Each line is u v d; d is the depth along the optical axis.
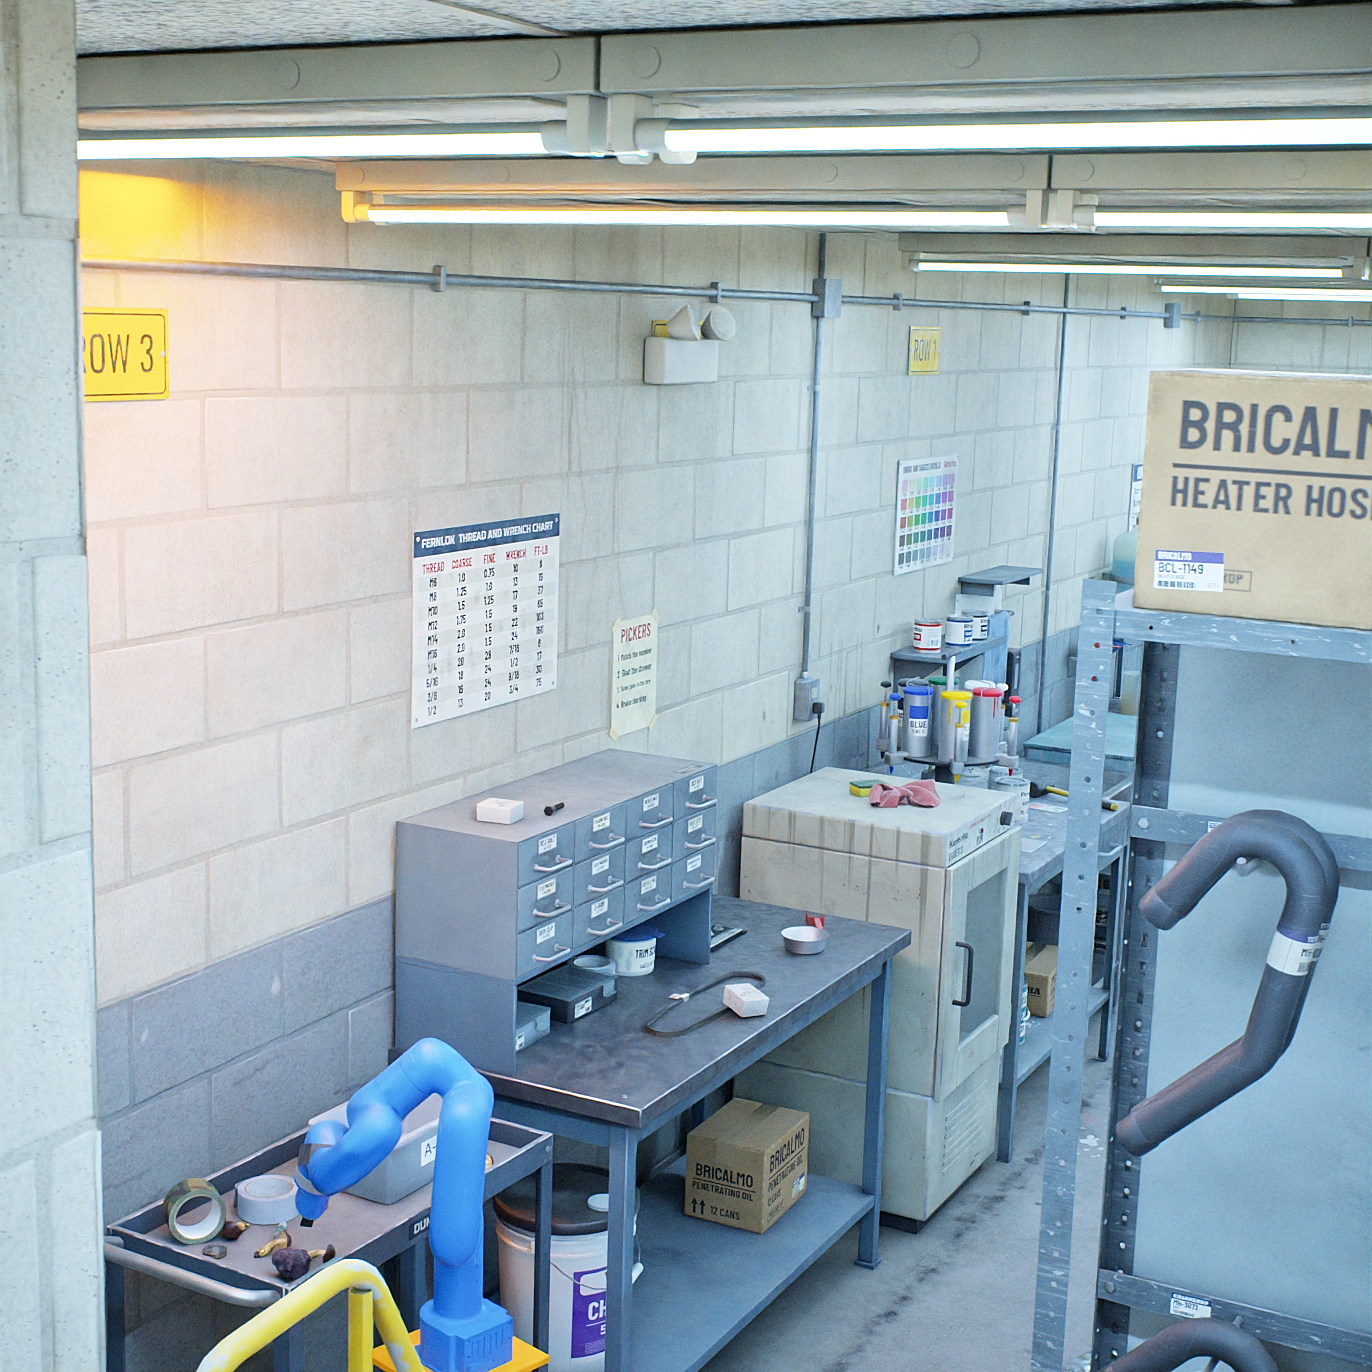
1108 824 6.443
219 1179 3.687
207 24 1.763
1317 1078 2.524
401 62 1.819
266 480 3.674
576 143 1.756
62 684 1.355
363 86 1.842
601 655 4.816
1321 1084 2.523
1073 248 5.240
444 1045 3.277
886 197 3.003
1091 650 2.272
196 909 3.636
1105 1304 2.702
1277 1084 2.549
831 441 5.851
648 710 5.045
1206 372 2.231
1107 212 2.766
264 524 3.683
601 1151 5.092
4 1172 1.360
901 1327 4.961
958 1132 5.577
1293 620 2.183
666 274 4.889
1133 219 2.751
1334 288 7.283
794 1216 5.093
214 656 3.602
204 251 3.466
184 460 3.479
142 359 3.354
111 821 3.420
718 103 1.738
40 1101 1.381
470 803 4.282
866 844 5.348
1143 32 1.507
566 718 4.705
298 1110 3.967
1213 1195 2.610
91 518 3.301
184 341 3.445
